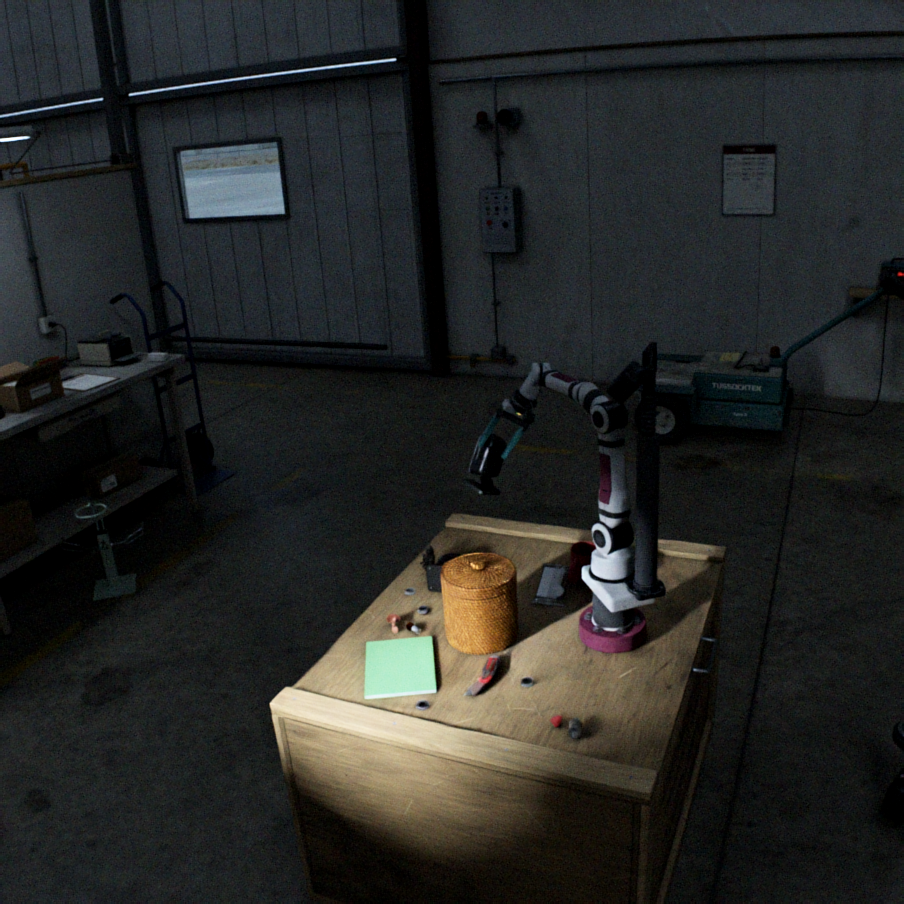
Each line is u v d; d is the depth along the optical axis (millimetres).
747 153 5676
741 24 5451
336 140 6894
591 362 6670
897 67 5119
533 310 6712
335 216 7150
